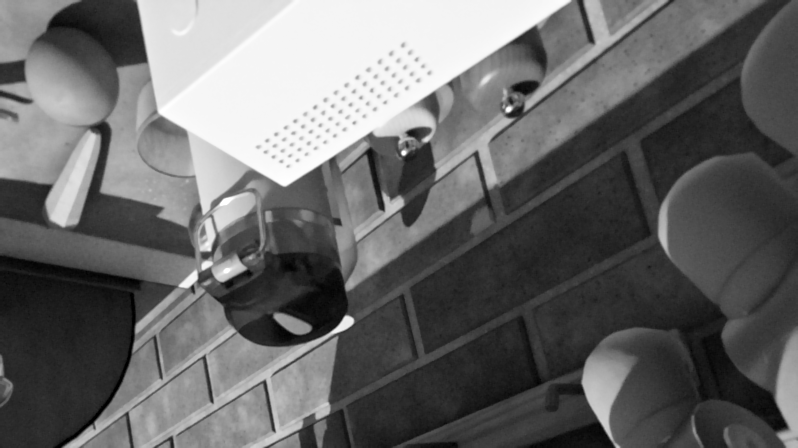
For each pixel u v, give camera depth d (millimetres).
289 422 823
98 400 827
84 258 828
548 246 581
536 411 549
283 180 279
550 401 467
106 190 719
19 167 666
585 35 562
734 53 485
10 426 757
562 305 572
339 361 761
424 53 231
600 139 550
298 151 264
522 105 425
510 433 566
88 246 807
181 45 228
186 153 656
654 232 525
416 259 684
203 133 245
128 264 858
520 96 424
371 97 245
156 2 236
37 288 822
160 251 845
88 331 846
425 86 245
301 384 807
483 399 625
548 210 582
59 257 817
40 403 784
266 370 861
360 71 233
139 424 1084
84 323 845
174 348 1009
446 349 661
